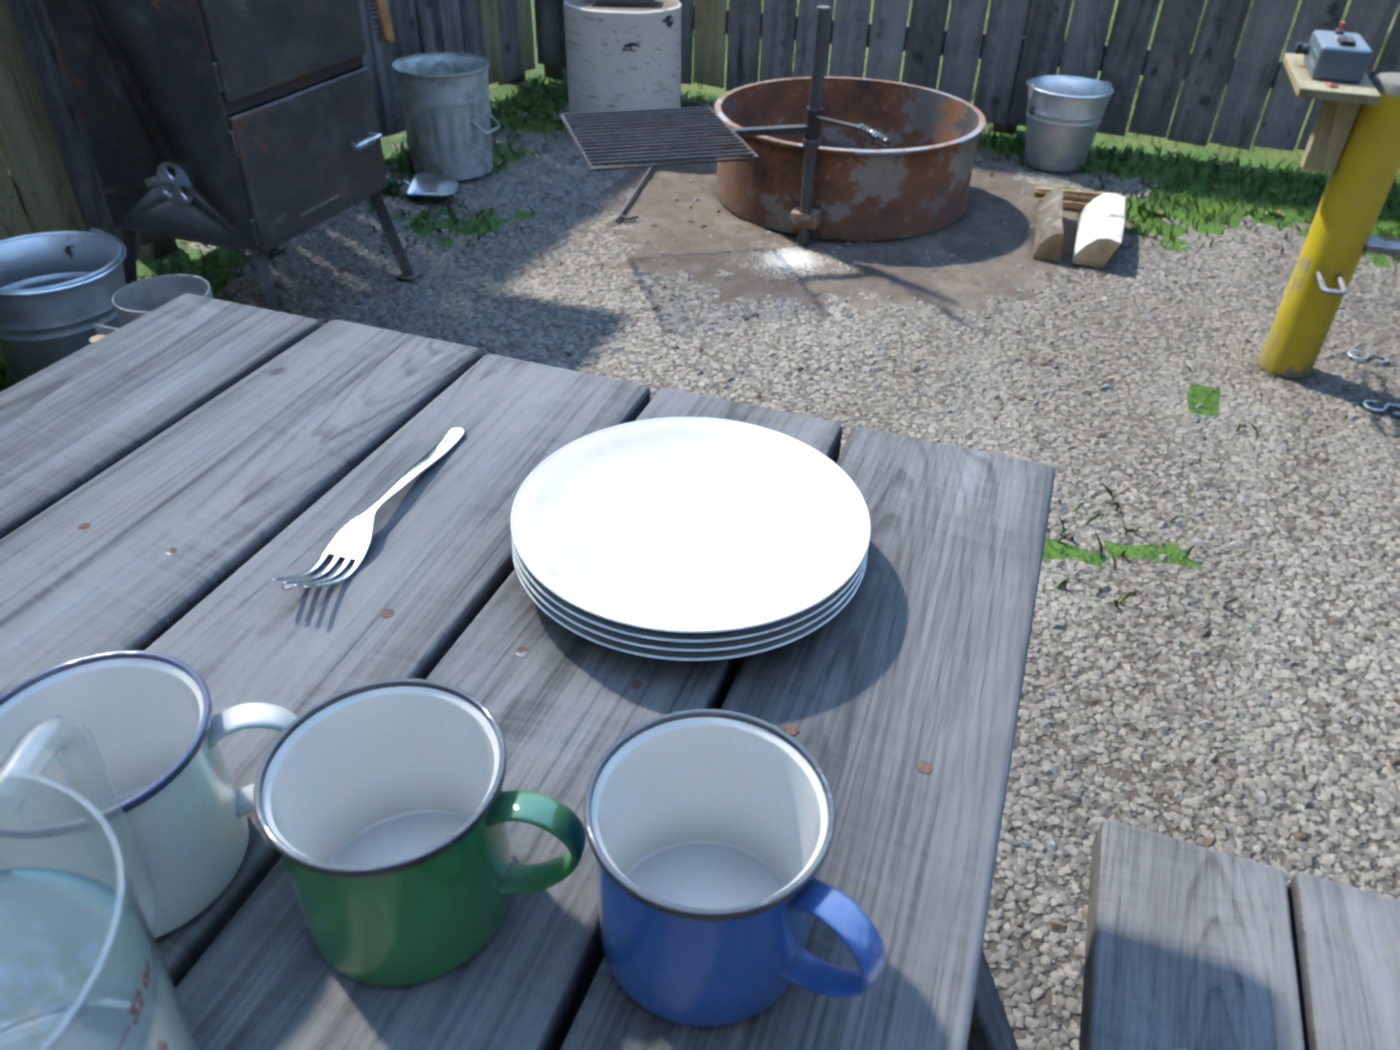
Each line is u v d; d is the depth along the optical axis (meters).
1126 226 3.148
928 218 3.020
